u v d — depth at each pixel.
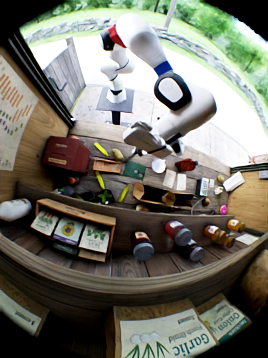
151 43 0.135
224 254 0.308
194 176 0.779
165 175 0.732
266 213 0.398
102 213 0.330
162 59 0.190
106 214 0.332
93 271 0.209
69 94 1.153
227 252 0.318
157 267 0.271
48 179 0.519
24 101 0.198
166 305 0.056
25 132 0.267
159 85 0.183
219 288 0.075
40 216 0.236
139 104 1.632
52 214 0.261
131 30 0.103
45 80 0.232
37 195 0.289
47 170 0.496
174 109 0.204
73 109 1.432
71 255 0.243
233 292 0.091
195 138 1.799
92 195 0.583
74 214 0.260
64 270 0.059
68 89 1.068
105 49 0.204
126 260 0.294
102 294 0.051
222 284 0.076
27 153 0.312
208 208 0.800
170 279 0.072
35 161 0.378
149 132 0.279
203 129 1.860
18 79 0.120
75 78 1.072
